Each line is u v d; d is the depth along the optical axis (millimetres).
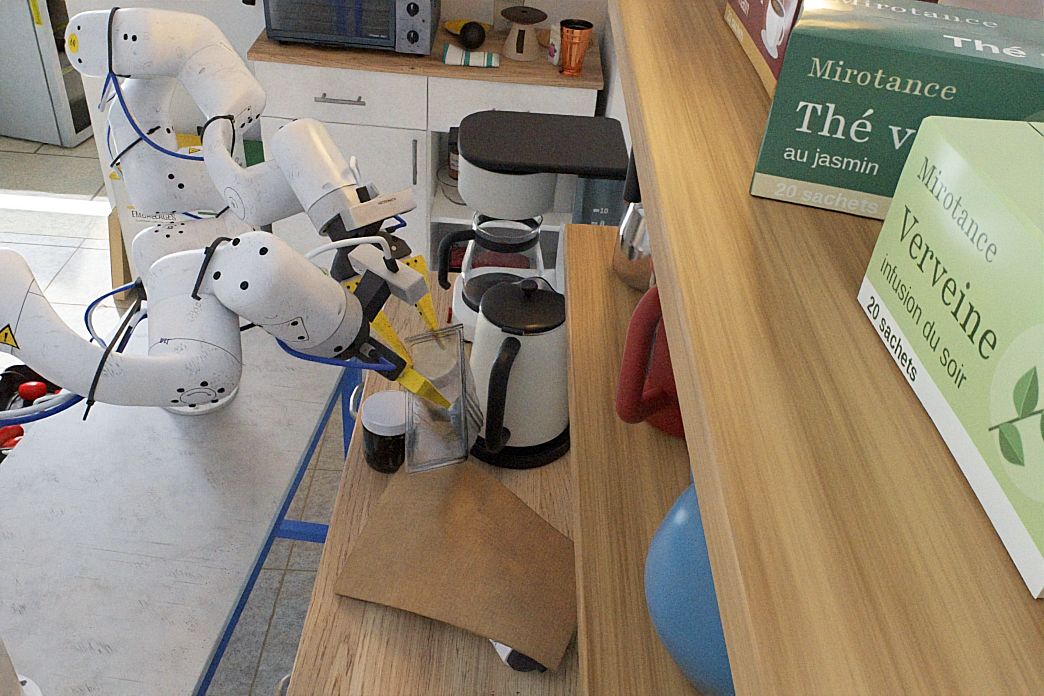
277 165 1185
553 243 3261
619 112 2494
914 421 289
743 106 486
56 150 3829
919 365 295
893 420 289
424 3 2445
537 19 2544
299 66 2517
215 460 1437
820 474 267
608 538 622
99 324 2927
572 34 2459
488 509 1107
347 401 1805
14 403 2608
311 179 1119
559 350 1209
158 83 1375
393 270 906
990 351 257
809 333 323
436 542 1062
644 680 539
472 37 2595
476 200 1365
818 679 213
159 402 790
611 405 733
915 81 358
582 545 615
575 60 2511
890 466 272
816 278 353
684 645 489
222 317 806
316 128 1137
